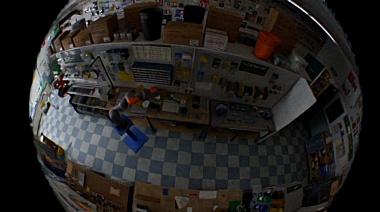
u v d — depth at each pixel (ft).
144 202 4.614
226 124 7.782
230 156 9.412
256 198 4.968
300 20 7.723
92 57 5.434
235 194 5.364
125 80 7.555
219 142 9.970
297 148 10.385
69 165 4.375
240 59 5.790
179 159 8.821
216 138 10.132
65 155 6.657
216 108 7.856
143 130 9.627
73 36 3.643
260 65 5.877
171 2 8.296
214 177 8.377
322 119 9.702
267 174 8.761
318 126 10.216
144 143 9.067
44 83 7.663
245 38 5.249
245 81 7.017
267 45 4.115
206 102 8.253
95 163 7.327
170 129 9.278
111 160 7.816
